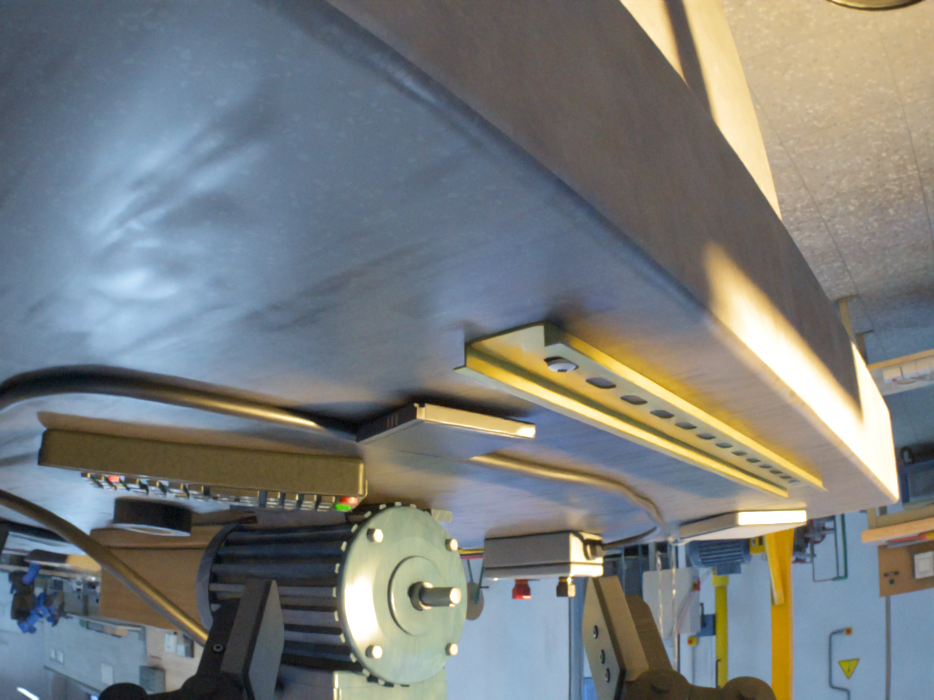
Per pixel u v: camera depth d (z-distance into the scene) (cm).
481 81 12.0
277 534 47.5
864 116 132.7
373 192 13.6
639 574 990.5
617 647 15.3
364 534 43.2
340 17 9.6
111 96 10.4
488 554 70.0
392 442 28.5
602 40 17.7
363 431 28.4
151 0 8.6
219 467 33.1
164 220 14.3
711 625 521.8
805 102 131.2
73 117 10.8
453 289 17.6
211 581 49.2
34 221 13.9
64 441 31.4
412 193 13.6
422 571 45.4
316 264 16.3
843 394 38.0
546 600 661.4
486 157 12.6
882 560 223.0
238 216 14.3
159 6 8.7
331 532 44.4
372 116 11.4
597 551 65.4
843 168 151.7
